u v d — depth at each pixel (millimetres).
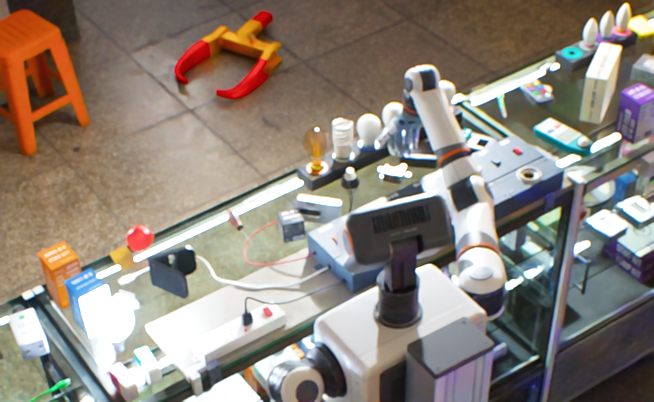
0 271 4192
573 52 3094
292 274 2591
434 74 2544
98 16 5443
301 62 4994
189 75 5002
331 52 5030
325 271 2586
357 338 2074
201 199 4380
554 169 2685
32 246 4275
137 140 4692
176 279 2556
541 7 5146
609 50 2906
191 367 2400
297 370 2077
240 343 2439
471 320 2087
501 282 2209
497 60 4872
